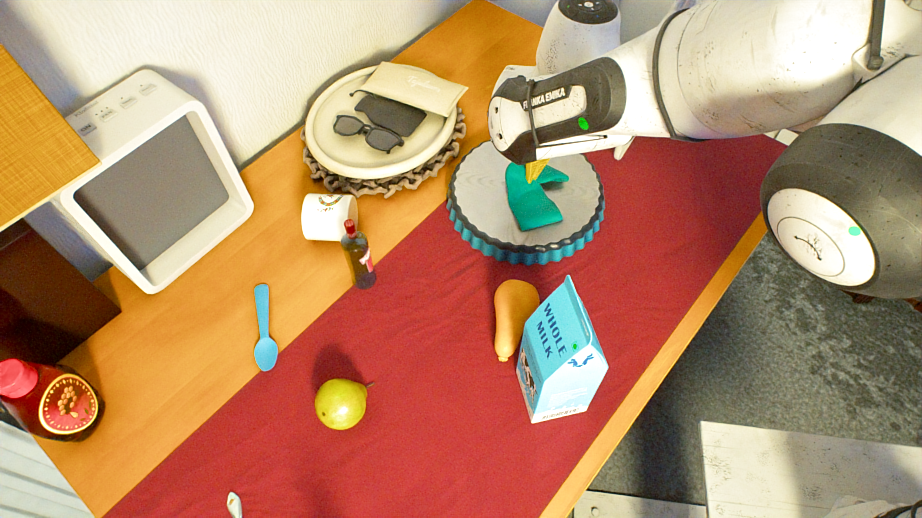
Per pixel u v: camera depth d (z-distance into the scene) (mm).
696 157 1077
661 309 912
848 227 306
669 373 1628
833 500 735
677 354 872
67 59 783
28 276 771
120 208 863
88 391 806
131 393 859
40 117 634
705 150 1085
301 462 800
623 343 883
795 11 347
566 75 537
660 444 1525
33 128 635
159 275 951
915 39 339
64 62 783
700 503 1447
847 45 342
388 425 824
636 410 828
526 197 986
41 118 636
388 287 944
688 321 901
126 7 805
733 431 783
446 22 1306
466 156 1043
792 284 1770
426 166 1068
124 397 856
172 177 908
